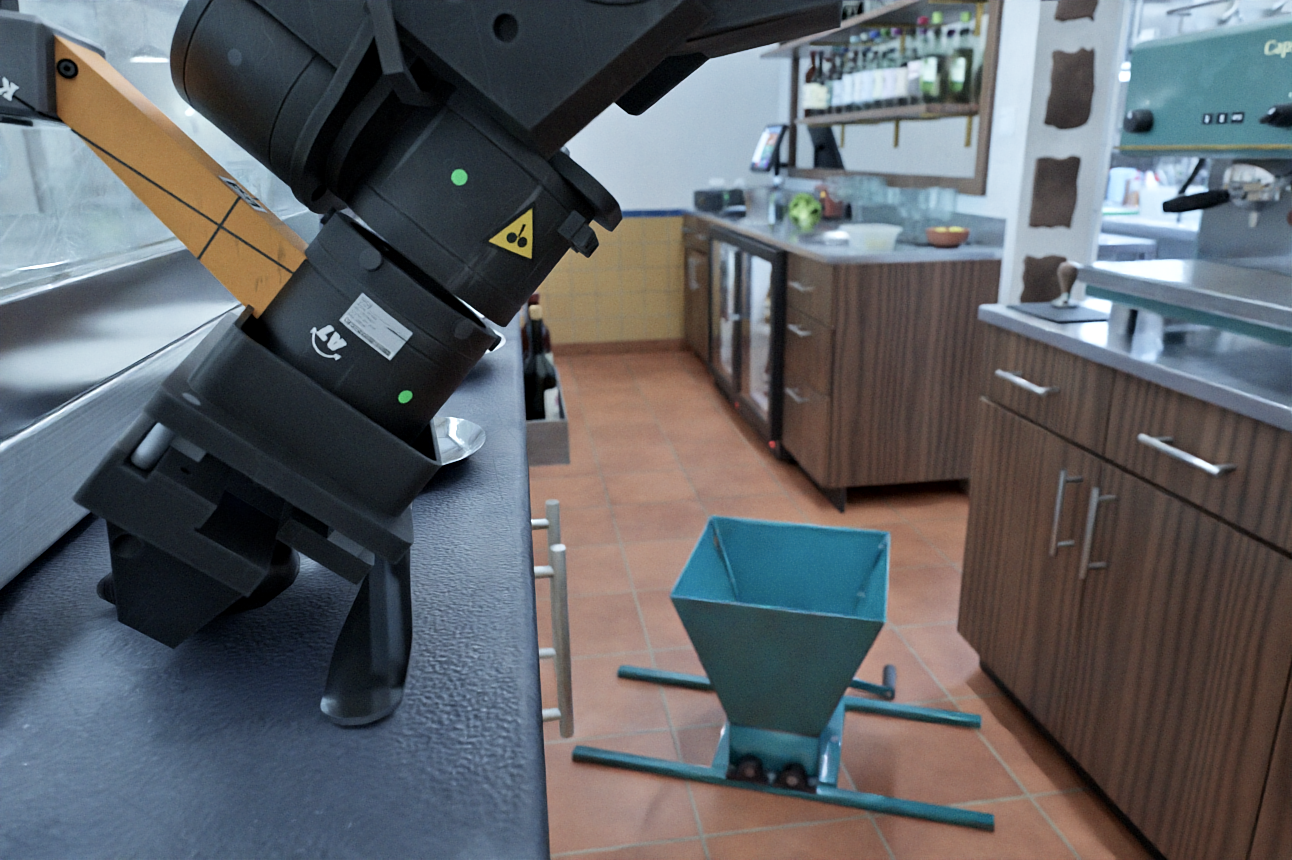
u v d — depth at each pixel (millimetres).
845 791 1757
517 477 384
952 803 1748
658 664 2234
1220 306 1312
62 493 309
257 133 240
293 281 240
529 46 201
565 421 1852
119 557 221
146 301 388
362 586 271
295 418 222
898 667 2206
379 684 232
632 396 4655
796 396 3205
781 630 1649
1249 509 1256
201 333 453
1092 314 1778
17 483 282
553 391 1875
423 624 265
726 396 4433
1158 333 1618
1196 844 1399
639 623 2429
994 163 2963
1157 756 1476
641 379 4996
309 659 248
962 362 3032
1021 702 2018
